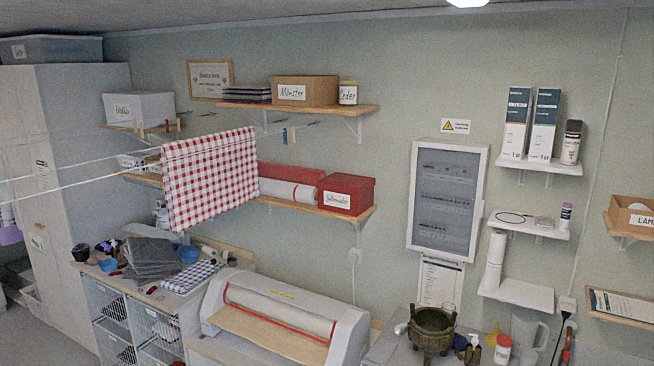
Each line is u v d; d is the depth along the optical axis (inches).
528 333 66.01
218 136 62.50
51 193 93.10
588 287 58.42
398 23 63.03
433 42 61.11
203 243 101.81
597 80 51.68
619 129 51.91
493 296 60.42
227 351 75.31
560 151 56.28
